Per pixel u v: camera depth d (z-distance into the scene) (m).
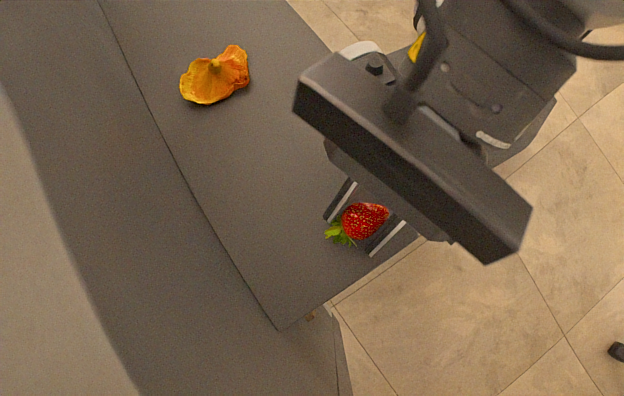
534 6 0.128
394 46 1.123
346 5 1.154
